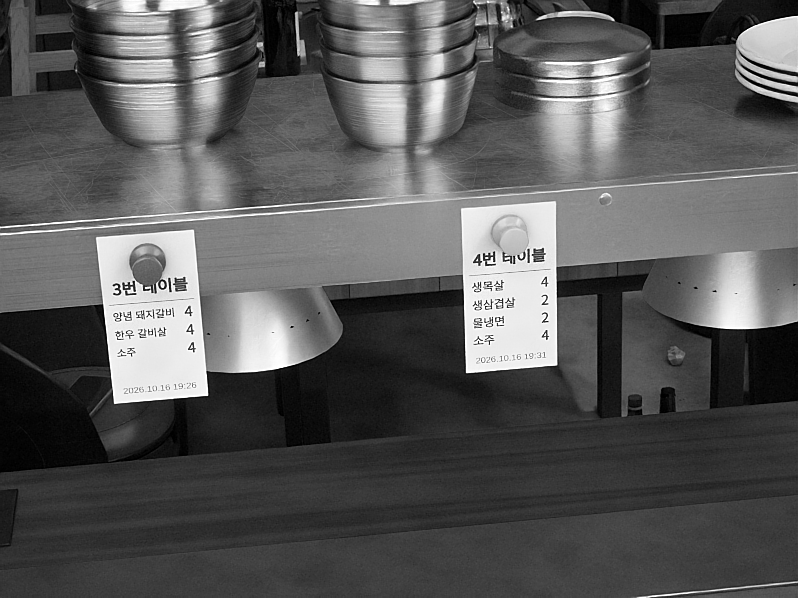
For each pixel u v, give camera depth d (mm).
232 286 1153
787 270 1353
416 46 1184
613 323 3889
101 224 1132
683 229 1173
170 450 3138
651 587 1668
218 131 1254
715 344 2992
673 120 1271
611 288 2923
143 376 1168
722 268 1348
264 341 1314
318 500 1840
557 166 1194
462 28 1198
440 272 1165
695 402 4030
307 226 1144
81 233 1129
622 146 1225
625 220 1166
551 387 4126
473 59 1230
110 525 1812
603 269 2849
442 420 4000
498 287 1173
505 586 1680
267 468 1906
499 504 1818
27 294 1139
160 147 1256
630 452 1906
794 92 1243
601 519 1782
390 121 1206
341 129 1245
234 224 1138
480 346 1187
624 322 4432
